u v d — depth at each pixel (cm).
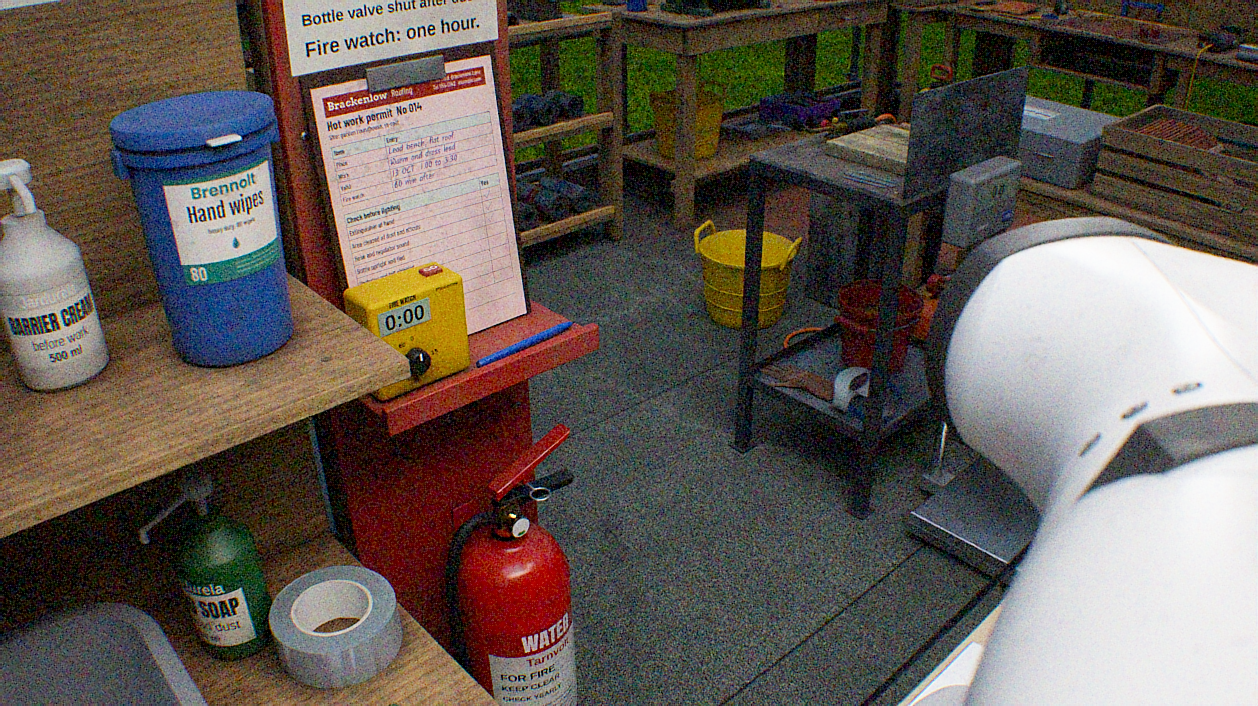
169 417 70.5
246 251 73.8
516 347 104.1
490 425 121.6
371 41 92.2
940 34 2200.6
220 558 88.4
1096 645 15.1
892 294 201.9
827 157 217.4
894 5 434.8
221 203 70.8
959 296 37.8
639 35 372.5
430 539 121.3
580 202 376.8
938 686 65.0
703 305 333.4
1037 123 264.2
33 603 89.4
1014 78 207.7
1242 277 32.5
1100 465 22.5
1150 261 32.9
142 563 96.8
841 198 203.6
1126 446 20.7
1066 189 255.7
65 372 73.1
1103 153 244.7
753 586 208.6
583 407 275.1
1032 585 19.0
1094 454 23.9
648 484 242.1
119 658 83.3
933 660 187.2
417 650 96.0
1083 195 251.5
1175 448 19.5
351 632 91.1
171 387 74.5
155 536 96.9
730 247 331.1
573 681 126.3
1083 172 255.5
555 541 119.1
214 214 70.9
